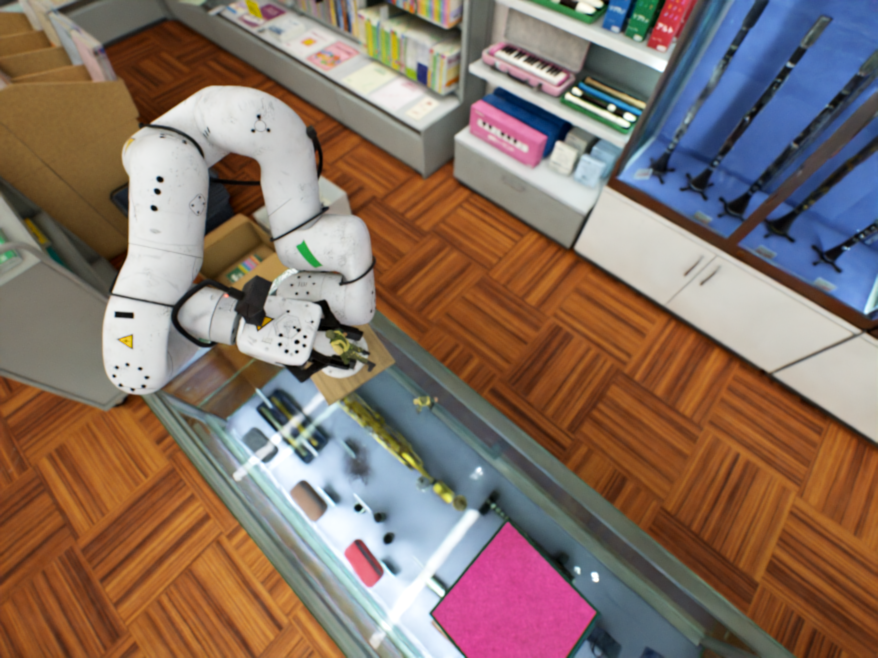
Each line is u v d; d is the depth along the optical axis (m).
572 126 2.199
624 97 1.772
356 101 2.489
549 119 2.042
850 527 1.615
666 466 1.732
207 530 1.608
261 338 0.544
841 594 1.504
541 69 1.822
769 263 1.501
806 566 1.550
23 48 1.984
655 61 1.417
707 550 1.579
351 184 2.540
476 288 2.168
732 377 1.929
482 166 2.240
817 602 1.492
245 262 2.191
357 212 2.427
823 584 1.520
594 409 1.853
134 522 1.619
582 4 1.509
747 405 1.862
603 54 1.830
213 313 0.529
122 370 0.481
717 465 1.734
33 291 1.232
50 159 1.769
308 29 2.746
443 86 2.220
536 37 1.859
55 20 1.784
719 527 1.618
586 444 1.777
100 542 1.583
